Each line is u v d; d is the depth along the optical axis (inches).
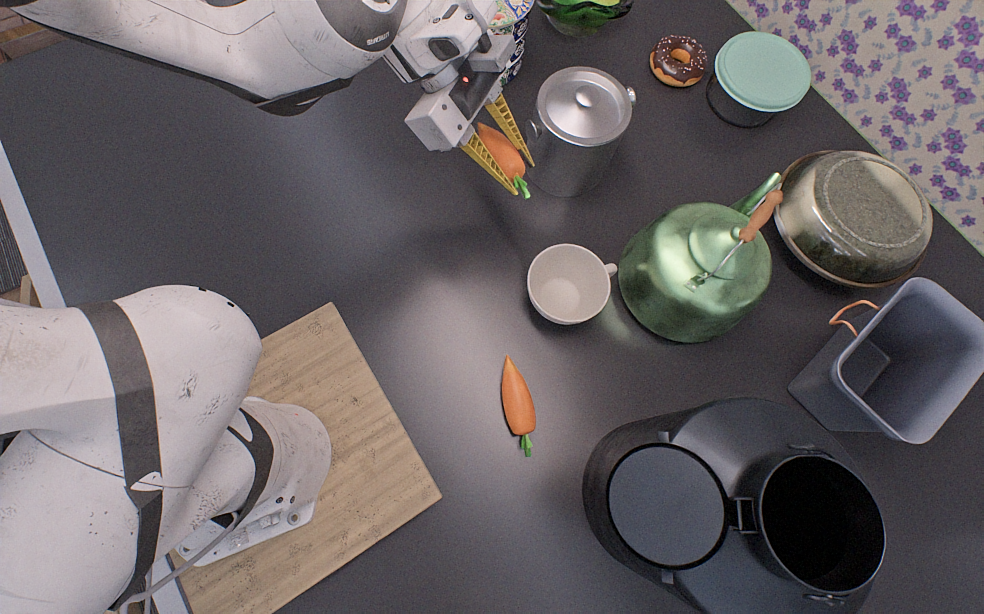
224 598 23.86
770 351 29.81
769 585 15.30
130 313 12.65
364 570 24.97
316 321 28.57
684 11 38.62
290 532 24.93
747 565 15.41
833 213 28.23
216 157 32.37
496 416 27.78
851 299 31.20
